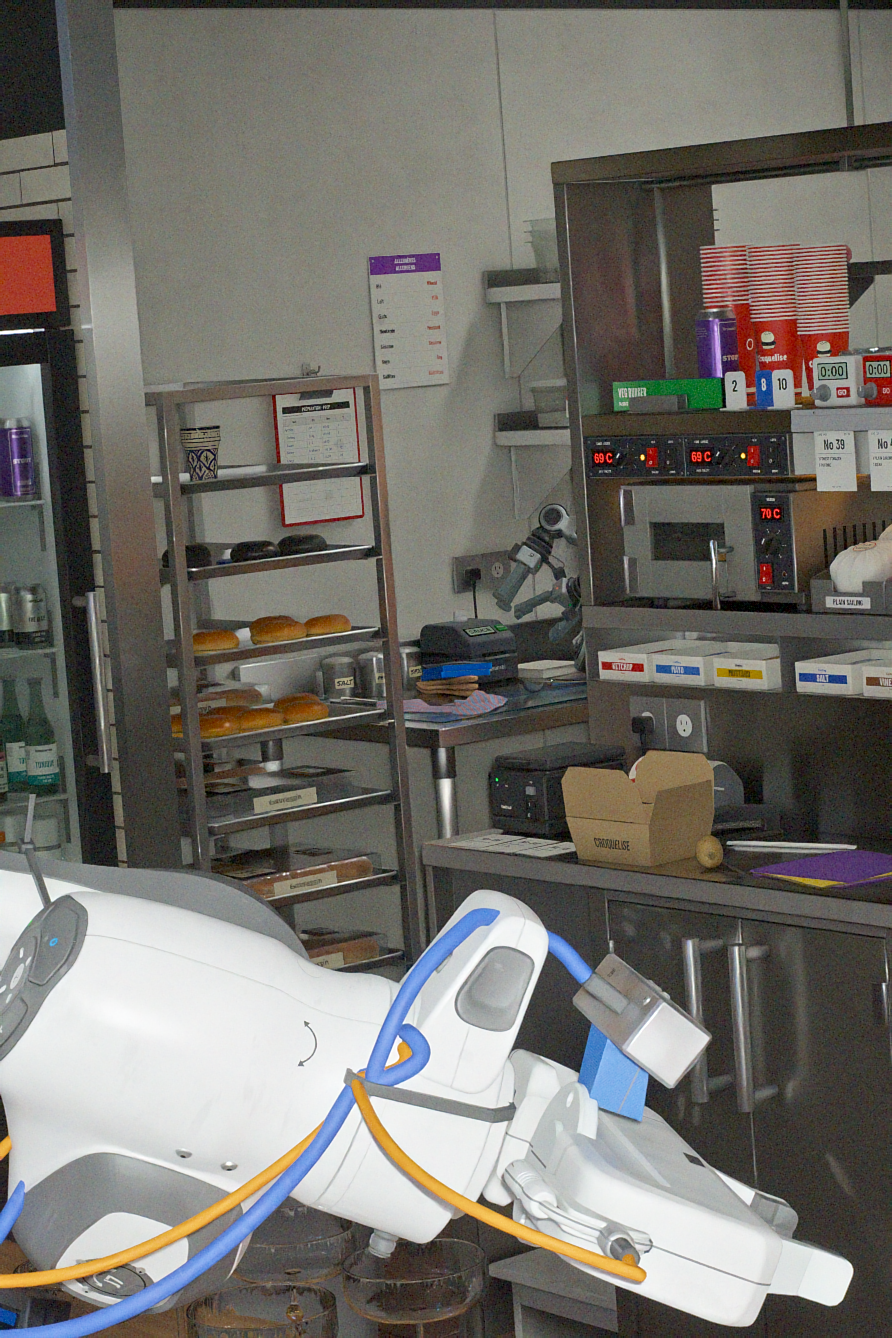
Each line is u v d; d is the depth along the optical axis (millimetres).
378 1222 1184
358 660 7212
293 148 7148
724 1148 4682
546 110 7607
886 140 4680
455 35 7424
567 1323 5265
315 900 7272
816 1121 4528
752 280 5244
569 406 5286
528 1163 1161
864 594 4855
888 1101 4415
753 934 4579
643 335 5349
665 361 5342
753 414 4962
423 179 7383
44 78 6029
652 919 4740
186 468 6980
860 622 4844
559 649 7668
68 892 1285
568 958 1192
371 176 7288
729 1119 4666
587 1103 1201
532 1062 1256
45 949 1159
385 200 7316
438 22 7391
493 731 6662
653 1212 1124
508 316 7540
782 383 4981
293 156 7149
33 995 1149
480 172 7488
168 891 1282
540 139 7599
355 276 7271
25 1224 1217
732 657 5149
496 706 6800
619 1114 1274
